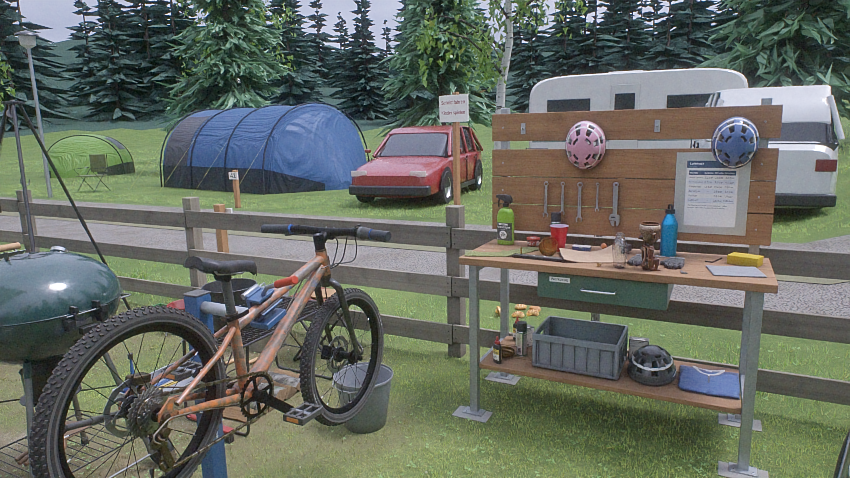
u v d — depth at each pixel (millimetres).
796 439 2555
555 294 2540
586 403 2929
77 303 2046
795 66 14423
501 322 3195
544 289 2560
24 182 3537
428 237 3470
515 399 2989
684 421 2730
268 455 2524
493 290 3336
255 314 1663
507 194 3026
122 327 1282
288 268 4022
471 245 3349
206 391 1537
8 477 2408
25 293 1959
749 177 2507
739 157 2429
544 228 2967
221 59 19584
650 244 2363
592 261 2547
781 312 2686
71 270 2098
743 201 2534
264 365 1703
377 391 2634
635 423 2722
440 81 25108
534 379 3220
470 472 2356
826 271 2576
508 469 2380
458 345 3534
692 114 2566
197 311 1835
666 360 2562
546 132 2875
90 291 2099
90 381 3331
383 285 3681
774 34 15123
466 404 2947
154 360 3619
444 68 23893
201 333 1482
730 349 3570
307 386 1900
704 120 2548
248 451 2560
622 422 2690
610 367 2592
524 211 3000
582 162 2723
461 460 2452
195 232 4449
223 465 1976
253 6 19801
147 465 2470
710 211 2600
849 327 2574
